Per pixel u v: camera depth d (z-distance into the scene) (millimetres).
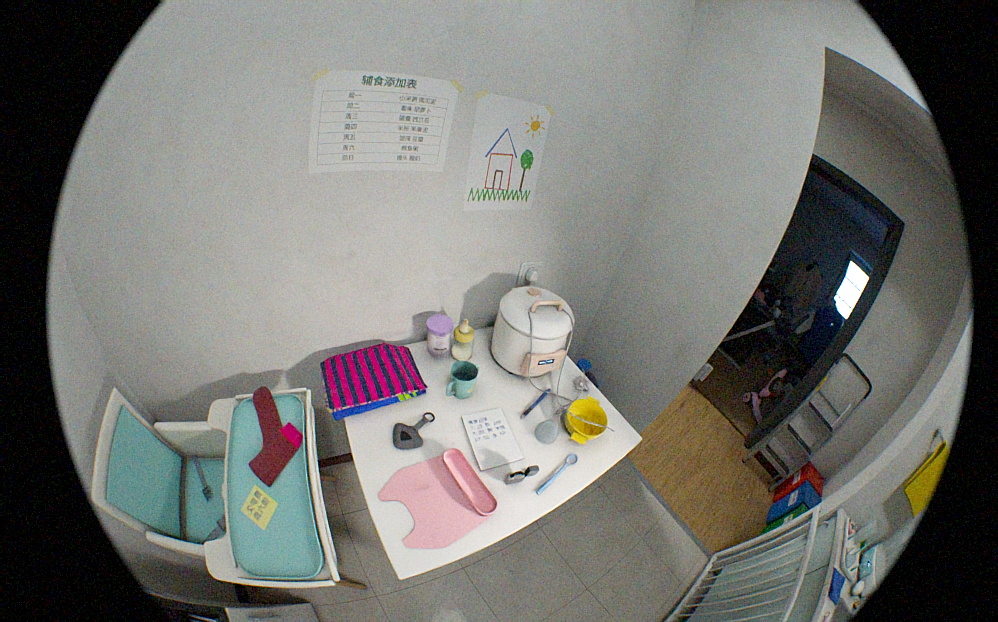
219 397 470
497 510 444
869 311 569
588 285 1143
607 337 1296
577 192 789
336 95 323
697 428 1555
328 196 439
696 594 568
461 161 553
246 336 467
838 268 2113
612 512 1036
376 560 663
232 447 318
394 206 536
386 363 635
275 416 429
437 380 690
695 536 875
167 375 309
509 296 722
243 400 411
